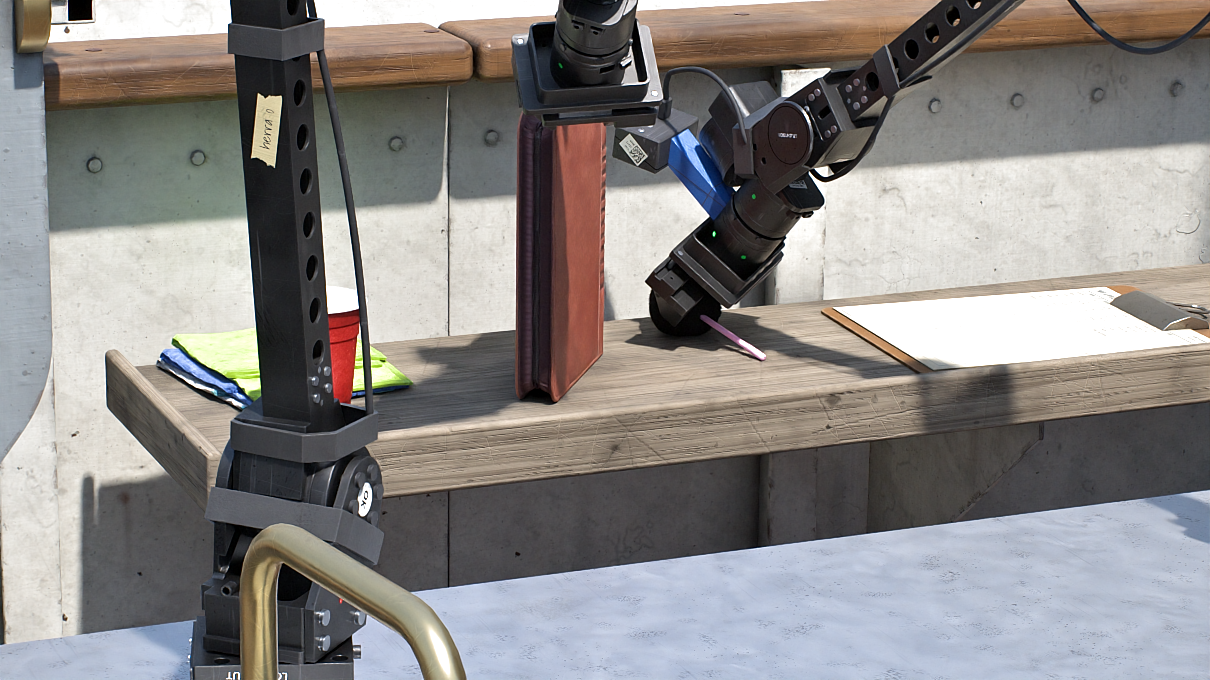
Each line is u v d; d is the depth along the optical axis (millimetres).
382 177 2696
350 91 2596
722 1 2939
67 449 2644
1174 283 2903
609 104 2286
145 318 2642
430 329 2751
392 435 2339
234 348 2544
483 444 2370
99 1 2709
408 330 2743
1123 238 3021
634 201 2800
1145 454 3097
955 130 2915
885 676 1989
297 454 1819
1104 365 2582
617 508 2872
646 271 2822
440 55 2614
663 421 2428
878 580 2168
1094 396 2586
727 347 2659
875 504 2905
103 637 2038
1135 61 2976
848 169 2514
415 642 721
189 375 2525
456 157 2719
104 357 2636
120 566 2690
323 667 1818
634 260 2814
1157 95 2996
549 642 2040
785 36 2740
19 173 1502
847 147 2515
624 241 2806
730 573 2178
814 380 2562
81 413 2641
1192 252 3058
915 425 2522
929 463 2798
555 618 2085
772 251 2630
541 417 2387
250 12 1738
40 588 2595
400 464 2347
